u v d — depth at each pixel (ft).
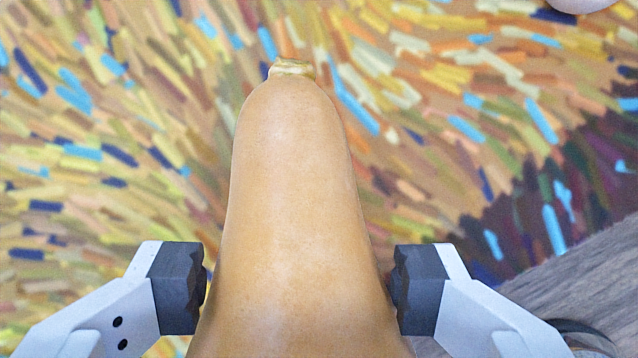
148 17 0.886
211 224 0.890
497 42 0.892
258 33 0.888
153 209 0.889
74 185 0.887
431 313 0.349
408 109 0.892
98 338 0.266
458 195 0.894
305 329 0.329
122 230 0.889
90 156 0.887
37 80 0.885
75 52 0.885
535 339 0.275
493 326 0.300
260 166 0.370
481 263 0.896
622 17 0.894
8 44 0.884
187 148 0.889
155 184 0.889
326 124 0.383
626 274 0.901
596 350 0.792
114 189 0.888
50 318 0.280
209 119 0.889
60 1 0.884
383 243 0.894
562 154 0.895
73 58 0.885
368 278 0.367
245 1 0.887
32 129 0.886
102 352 0.272
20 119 0.885
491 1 0.892
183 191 0.889
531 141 0.895
